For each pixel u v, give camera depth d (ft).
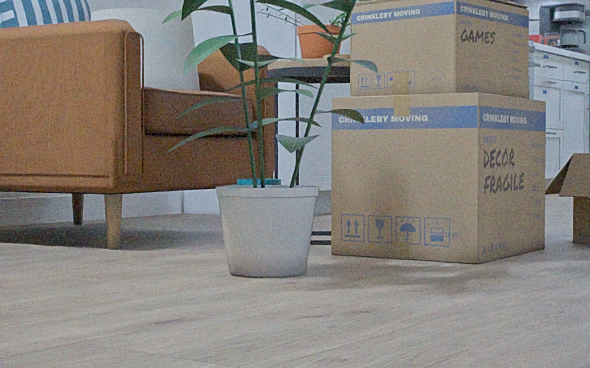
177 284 6.427
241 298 5.806
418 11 8.021
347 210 8.216
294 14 12.970
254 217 6.709
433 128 7.775
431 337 4.576
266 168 10.499
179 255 8.261
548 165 20.209
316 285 6.382
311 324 4.923
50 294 5.966
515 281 6.589
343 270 7.205
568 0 22.303
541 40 21.775
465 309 5.401
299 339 4.525
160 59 9.457
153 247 8.965
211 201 13.850
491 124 7.776
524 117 8.377
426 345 4.385
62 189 8.746
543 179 8.793
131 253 8.424
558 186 9.775
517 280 6.642
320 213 13.940
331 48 9.610
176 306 5.501
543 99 19.931
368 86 8.367
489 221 7.773
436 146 7.764
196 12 13.932
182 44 9.639
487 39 8.155
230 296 5.888
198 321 5.009
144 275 6.901
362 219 8.141
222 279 6.684
